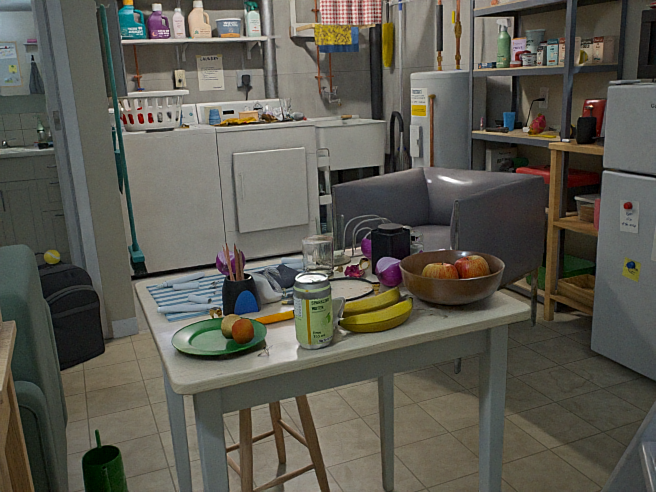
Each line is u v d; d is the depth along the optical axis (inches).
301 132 167.48
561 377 98.96
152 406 96.05
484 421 51.90
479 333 49.37
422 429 86.33
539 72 120.23
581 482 73.75
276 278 55.68
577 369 101.32
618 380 97.16
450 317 47.37
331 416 90.77
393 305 46.14
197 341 44.68
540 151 142.55
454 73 143.01
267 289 51.57
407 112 194.67
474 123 147.22
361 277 57.83
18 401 50.40
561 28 131.51
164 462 81.60
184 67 183.09
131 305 123.51
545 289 120.40
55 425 61.77
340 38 180.97
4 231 174.71
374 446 82.91
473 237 97.88
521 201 106.88
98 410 95.63
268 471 78.67
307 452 82.29
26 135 171.26
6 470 36.62
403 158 188.55
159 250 159.91
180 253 162.14
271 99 185.86
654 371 92.83
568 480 74.22
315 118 200.47
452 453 80.57
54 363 70.70
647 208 89.94
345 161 184.98
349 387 99.01
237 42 187.24
